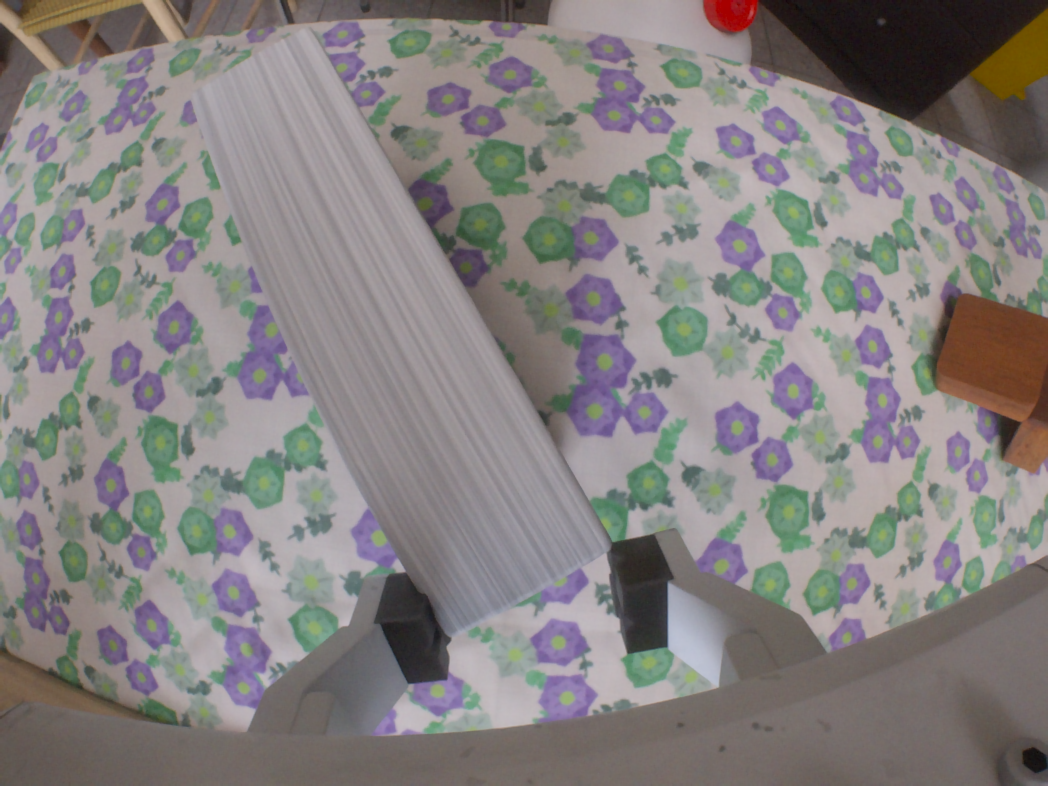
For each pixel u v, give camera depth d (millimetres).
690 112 235
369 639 80
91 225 217
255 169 96
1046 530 226
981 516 224
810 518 220
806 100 241
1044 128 1108
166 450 209
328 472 212
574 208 227
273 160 96
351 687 76
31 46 561
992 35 603
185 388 212
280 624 205
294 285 94
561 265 225
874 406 226
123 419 209
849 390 226
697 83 238
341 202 96
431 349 94
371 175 96
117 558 203
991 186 245
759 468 220
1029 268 242
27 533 200
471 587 90
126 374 211
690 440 220
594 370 221
